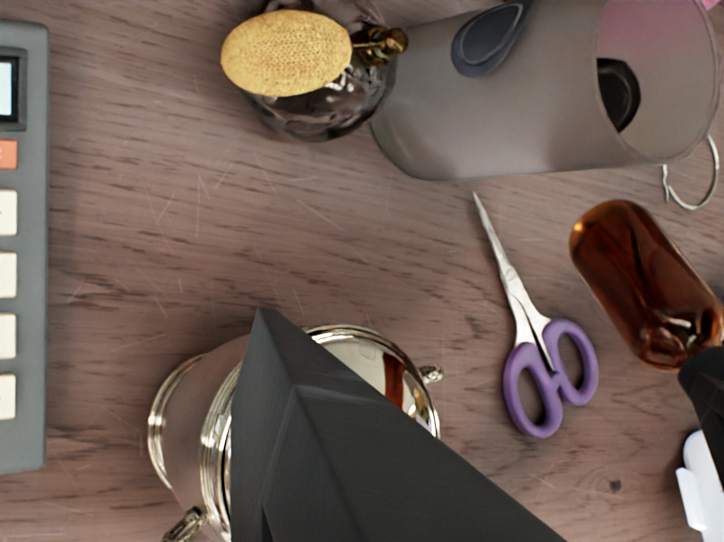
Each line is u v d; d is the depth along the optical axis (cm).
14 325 42.3
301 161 52.2
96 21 46.4
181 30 48.6
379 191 54.8
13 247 42.5
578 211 62.7
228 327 50.2
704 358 42.3
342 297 53.7
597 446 63.9
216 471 39.6
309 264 52.6
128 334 47.4
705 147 68.9
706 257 69.1
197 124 49.1
